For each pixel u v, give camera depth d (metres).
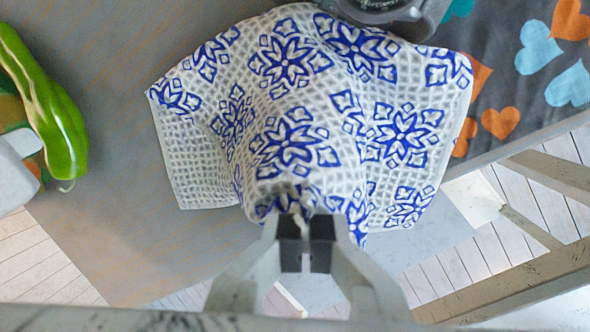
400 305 0.060
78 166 0.224
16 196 0.120
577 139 0.881
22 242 1.020
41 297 1.034
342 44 0.153
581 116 0.153
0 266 0.945
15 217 1.019
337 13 0.149
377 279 0.067
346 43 0.151
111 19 0.198
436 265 1.155
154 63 0.202
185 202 0.238
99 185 0.259
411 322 0.056
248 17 0.175
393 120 0.171
